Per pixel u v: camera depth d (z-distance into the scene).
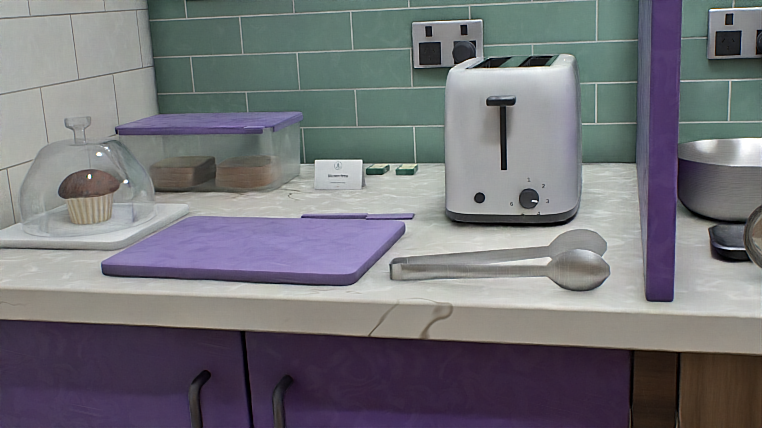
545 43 1.449
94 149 1.456
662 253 0.817
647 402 0.866
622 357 0.861
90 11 1.440
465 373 0.906
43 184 1.328
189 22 1.593
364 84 1.541
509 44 1.464
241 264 0.970
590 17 1.422
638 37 1.384
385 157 1.563
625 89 1.435
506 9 1.451
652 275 0.824
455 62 1.484
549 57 1.263
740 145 1.197
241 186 1.412
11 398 1.059
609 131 1.458
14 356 1.043
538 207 1.098
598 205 1.200
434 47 1.486
